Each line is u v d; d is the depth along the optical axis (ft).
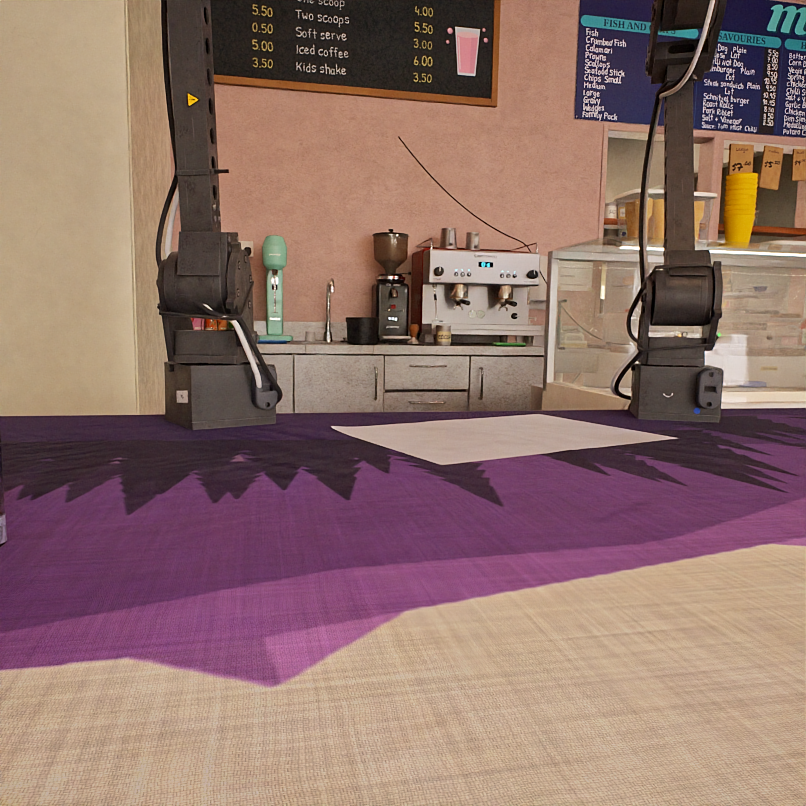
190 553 1.094
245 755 0.586
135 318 4.080
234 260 2.253
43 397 3.968
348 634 0.818
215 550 1.110
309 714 0.649
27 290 3.884
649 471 1.782
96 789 0.541
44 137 3.810
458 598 0.932
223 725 0.629
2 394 3.922
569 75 12.204
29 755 0.582
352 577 1.002
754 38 12.803
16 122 3.773
